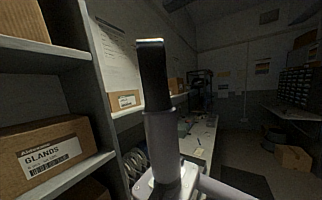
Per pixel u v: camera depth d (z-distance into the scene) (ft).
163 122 0.268
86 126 1.158
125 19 2.648
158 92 0.258
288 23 6.572
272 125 7.854
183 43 6.437
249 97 8.579
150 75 0.252
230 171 5.398
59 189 0.840
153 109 0.267
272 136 6.438
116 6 2.424
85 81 1.211
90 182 1.432
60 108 1.609
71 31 1.099
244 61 8.177
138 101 2.150
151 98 0.261
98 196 1.234
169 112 0.274
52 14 1.204
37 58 0.840
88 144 1.177
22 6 0.724
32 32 0.762
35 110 1.395
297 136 5.933
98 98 1.163
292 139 6.358
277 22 6.878
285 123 7.092
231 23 8.003
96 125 1.347
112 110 1.663
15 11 0.700
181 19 6.095
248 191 4.366
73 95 1.466
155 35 3.809
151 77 0.252
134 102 2.055
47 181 0.895
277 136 6.241
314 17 6.144
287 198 4.000
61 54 0.843
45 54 0.778
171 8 3.792
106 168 1.527
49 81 1.504
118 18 2.473
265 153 6.443
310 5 4.903
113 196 1.663
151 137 0.281
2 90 1.185
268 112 8.224
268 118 8.314
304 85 4.779
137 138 3.060
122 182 1.384
